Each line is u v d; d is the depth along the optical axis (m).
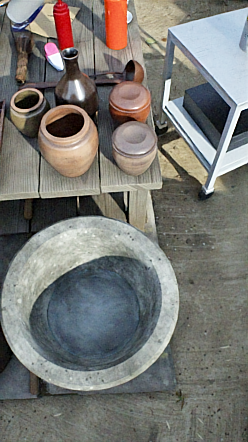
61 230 1.007
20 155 1.066
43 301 1.087
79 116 0.978
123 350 1.031
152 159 0.972
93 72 1.215
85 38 1.296
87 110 1.036
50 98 1.163
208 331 1.436
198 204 1.679
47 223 1.305
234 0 2.393
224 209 1.669
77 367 0.863
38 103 0.995
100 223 1.016
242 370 1.369
